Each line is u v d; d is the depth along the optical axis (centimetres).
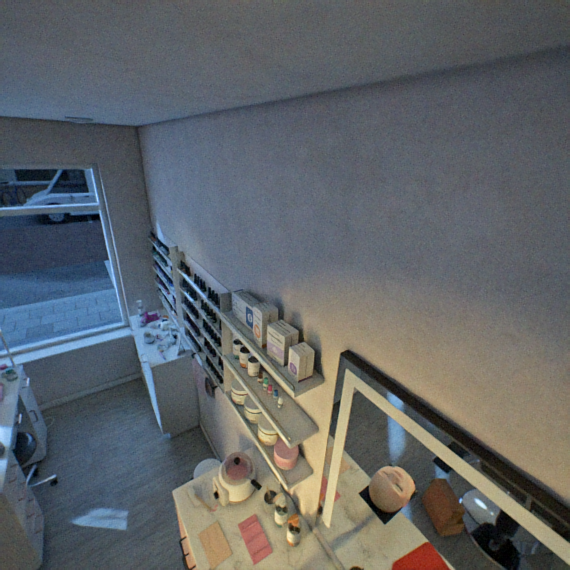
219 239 157.4
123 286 301.5
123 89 86.3
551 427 51.3
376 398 80.0
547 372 50.2
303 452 127.9
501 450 59.1
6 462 170.8
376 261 75.1
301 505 140.1
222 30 39.8
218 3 32.4
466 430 64.3
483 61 47.7
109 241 288.4
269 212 111.7
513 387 55.0
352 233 79.8
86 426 284.8
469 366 61.0
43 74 71.1
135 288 309.0
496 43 40.1
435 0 29.8
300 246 100.1
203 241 178.6
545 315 48.9
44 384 293.0
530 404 53.3
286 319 117.2
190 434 281.4
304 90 76.5
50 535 205.1
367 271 78.2
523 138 46.6
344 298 87.5
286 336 102.7
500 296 53.7
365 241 76.7
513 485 55.2
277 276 116.3
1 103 134.2
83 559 194.0
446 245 59.9
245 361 139.7
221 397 213.9
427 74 56.3
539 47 40.9
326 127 79.9
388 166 67.0
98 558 194.8
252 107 107.0
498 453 59.7
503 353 55.2
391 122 64.3
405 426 73.7
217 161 140.1
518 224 49.4
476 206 54.0
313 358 100.0
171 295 275.8
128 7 34.2
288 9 33.0
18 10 36.3
